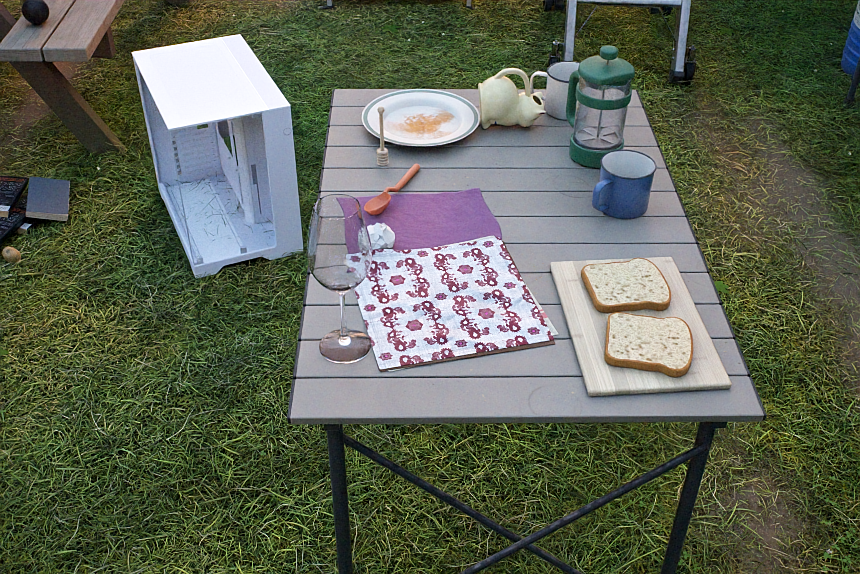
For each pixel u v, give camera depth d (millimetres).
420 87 3407
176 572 1837
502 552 1436
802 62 3597
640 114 1840
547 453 2079
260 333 2392
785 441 2130
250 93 2424
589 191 1629
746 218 2813
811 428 2162
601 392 1238
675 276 1426
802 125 3236
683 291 1398
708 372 1265
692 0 4100
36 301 2479
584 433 2121
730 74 3553
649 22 3895
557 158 1709
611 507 1981
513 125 1802
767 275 2593
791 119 3274
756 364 2309
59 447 2091
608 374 1260
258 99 2400
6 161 3014
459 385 1256
